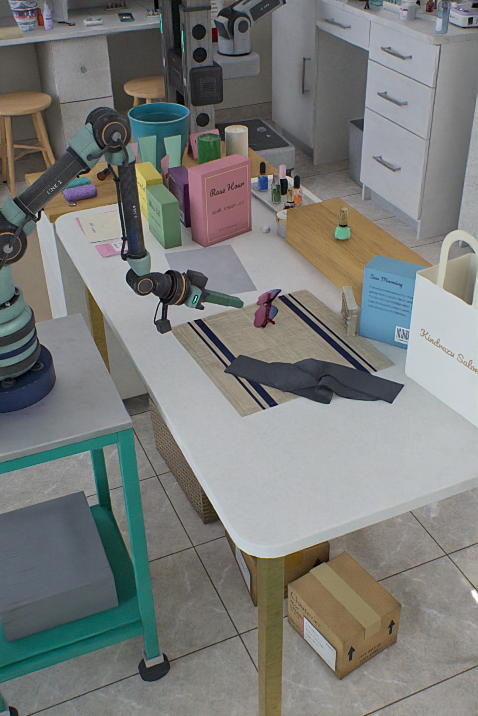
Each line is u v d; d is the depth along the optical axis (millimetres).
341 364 1595
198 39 3521
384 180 3776
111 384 1532
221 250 2002
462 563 2139
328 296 1812
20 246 1370
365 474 1339
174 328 1713
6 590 1690
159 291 1568
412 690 1840
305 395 1510
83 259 1976
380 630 1862
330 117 4316
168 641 1957
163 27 3801
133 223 1478
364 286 1610
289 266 1929
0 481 2424
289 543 1223
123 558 1887
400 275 1558
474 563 2138
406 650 1925
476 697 1823
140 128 2345
